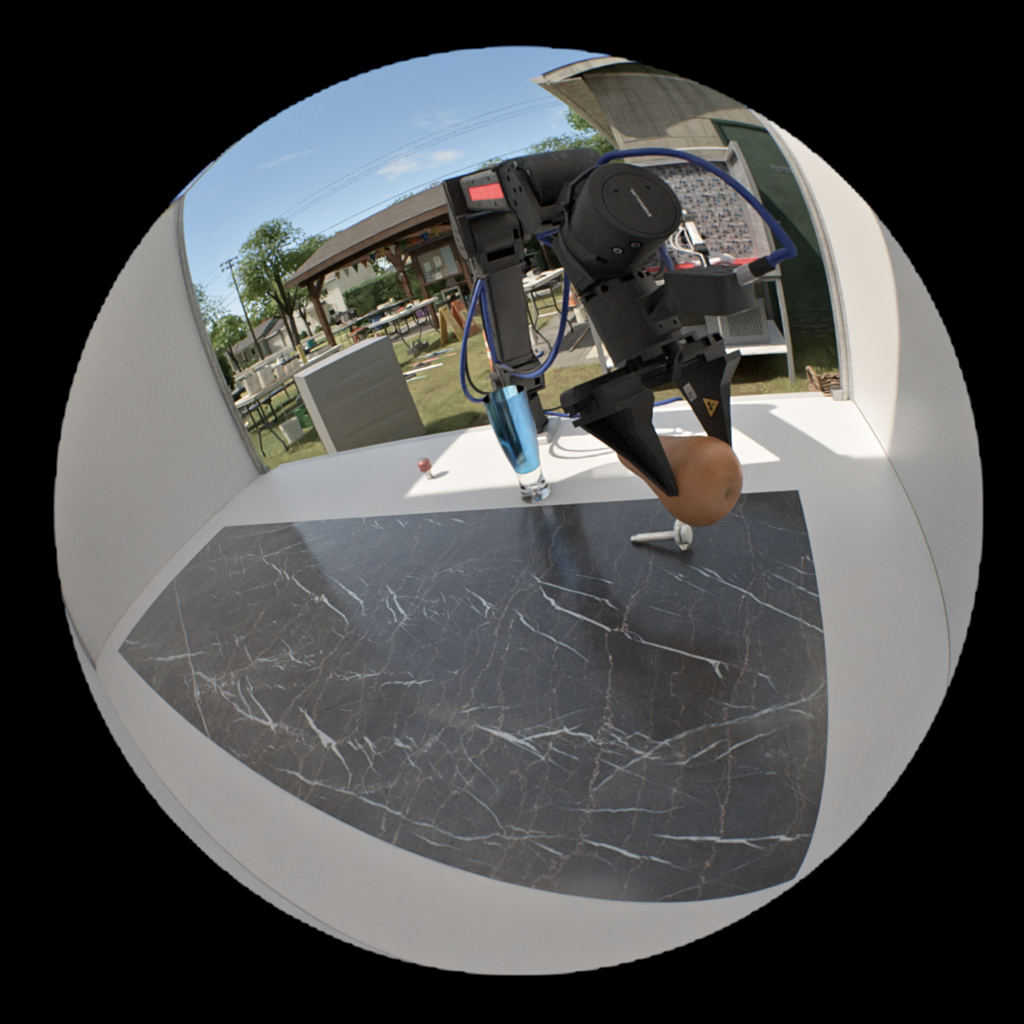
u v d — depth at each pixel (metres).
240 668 0.506
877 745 0.212
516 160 0.287
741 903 0.158
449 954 0.175
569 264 0.309
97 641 0.657
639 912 0.189
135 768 0.199
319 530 0.771
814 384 2.172
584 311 5.370
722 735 0.288
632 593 0.442
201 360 1.022
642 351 0.297
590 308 0.317
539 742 0.334
